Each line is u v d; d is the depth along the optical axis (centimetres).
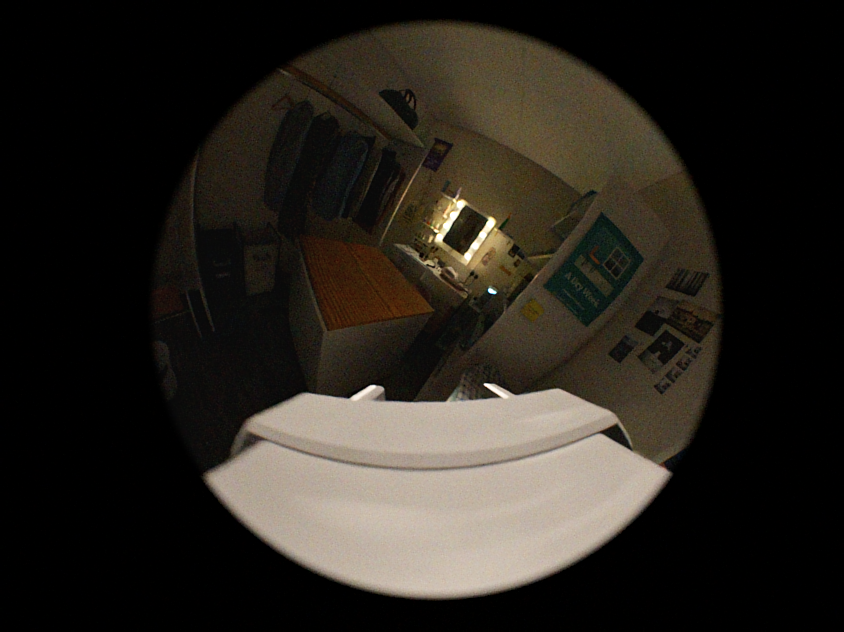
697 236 18.3
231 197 62.3
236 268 73.9
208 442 30.1
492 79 59.8
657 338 27.4
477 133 141.0
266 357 83.8
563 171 113.9
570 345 60.9
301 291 68.7
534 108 67.9
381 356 95.3
